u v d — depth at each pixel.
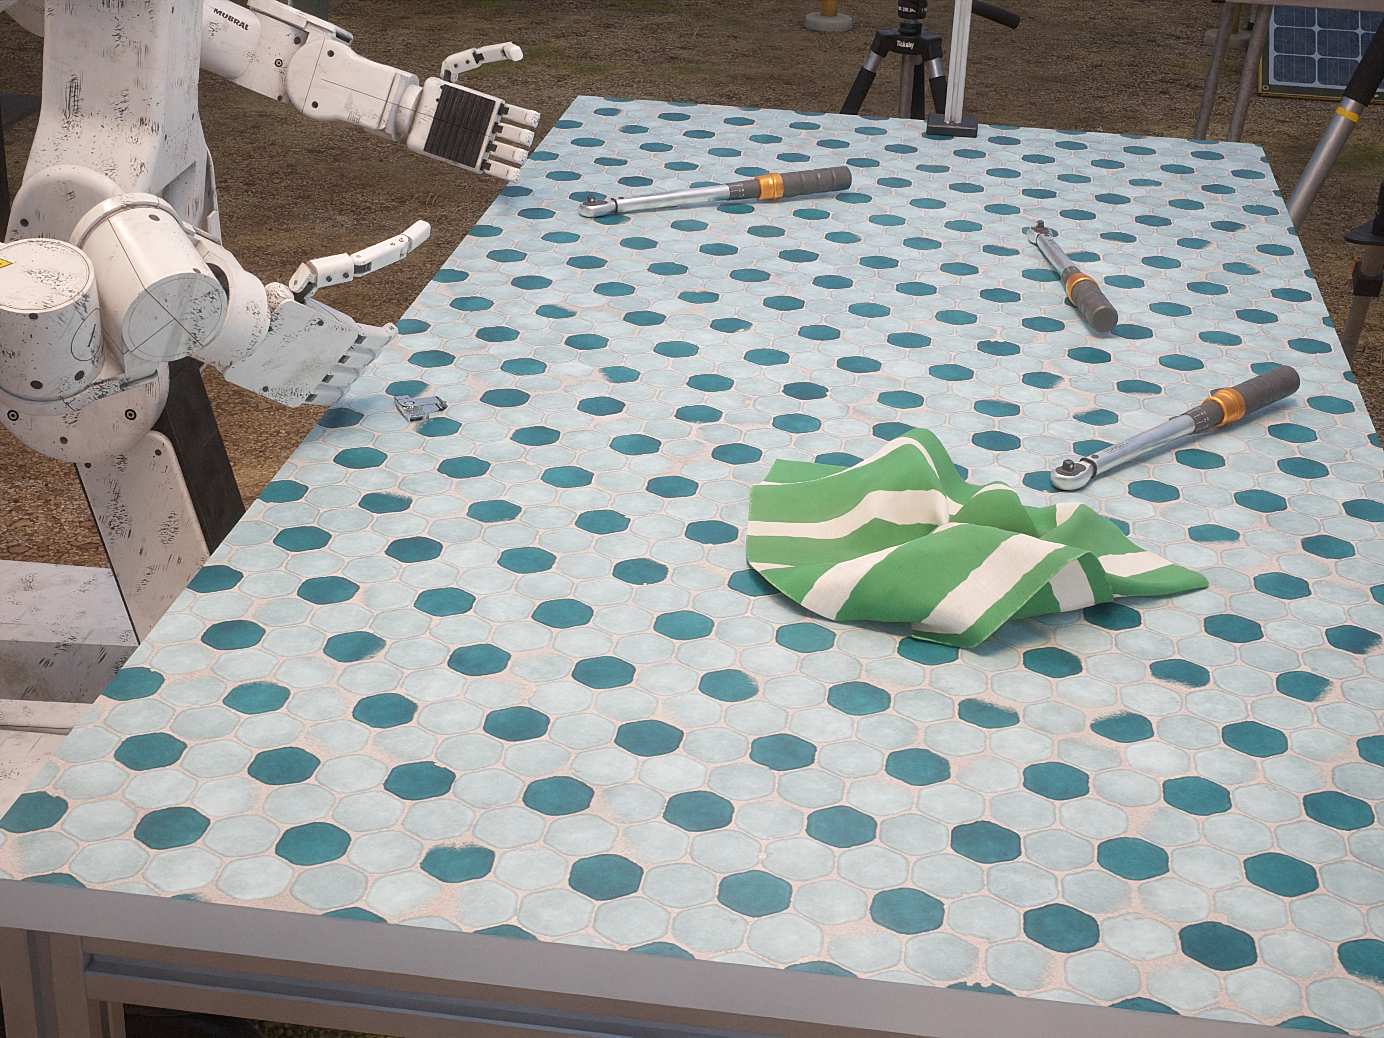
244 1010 1.138
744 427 1.709
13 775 1.933
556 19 6.776
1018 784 1.234
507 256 2.083
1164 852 1.175
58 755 1.223
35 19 2.153
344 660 1.337
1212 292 2.065
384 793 1.199
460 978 1.097
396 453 1.635
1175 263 2.144
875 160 2.455
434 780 1.214
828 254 2.128
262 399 3.786
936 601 1.376
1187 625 1.424
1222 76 6.400
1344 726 1.309
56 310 1.412
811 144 2.508
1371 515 1.599
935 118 2.594
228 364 1.542
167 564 1.966
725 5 7.076
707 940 1.086
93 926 1.116
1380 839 1.195
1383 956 1.095
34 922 1.121
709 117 2.605
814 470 1.632
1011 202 2.320
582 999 1.104
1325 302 4.502
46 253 1.448
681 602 1.426
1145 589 1.445
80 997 1.150
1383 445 3.789
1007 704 1.318
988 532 1.391
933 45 4.119
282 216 4.773
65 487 3.416
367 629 1.375
